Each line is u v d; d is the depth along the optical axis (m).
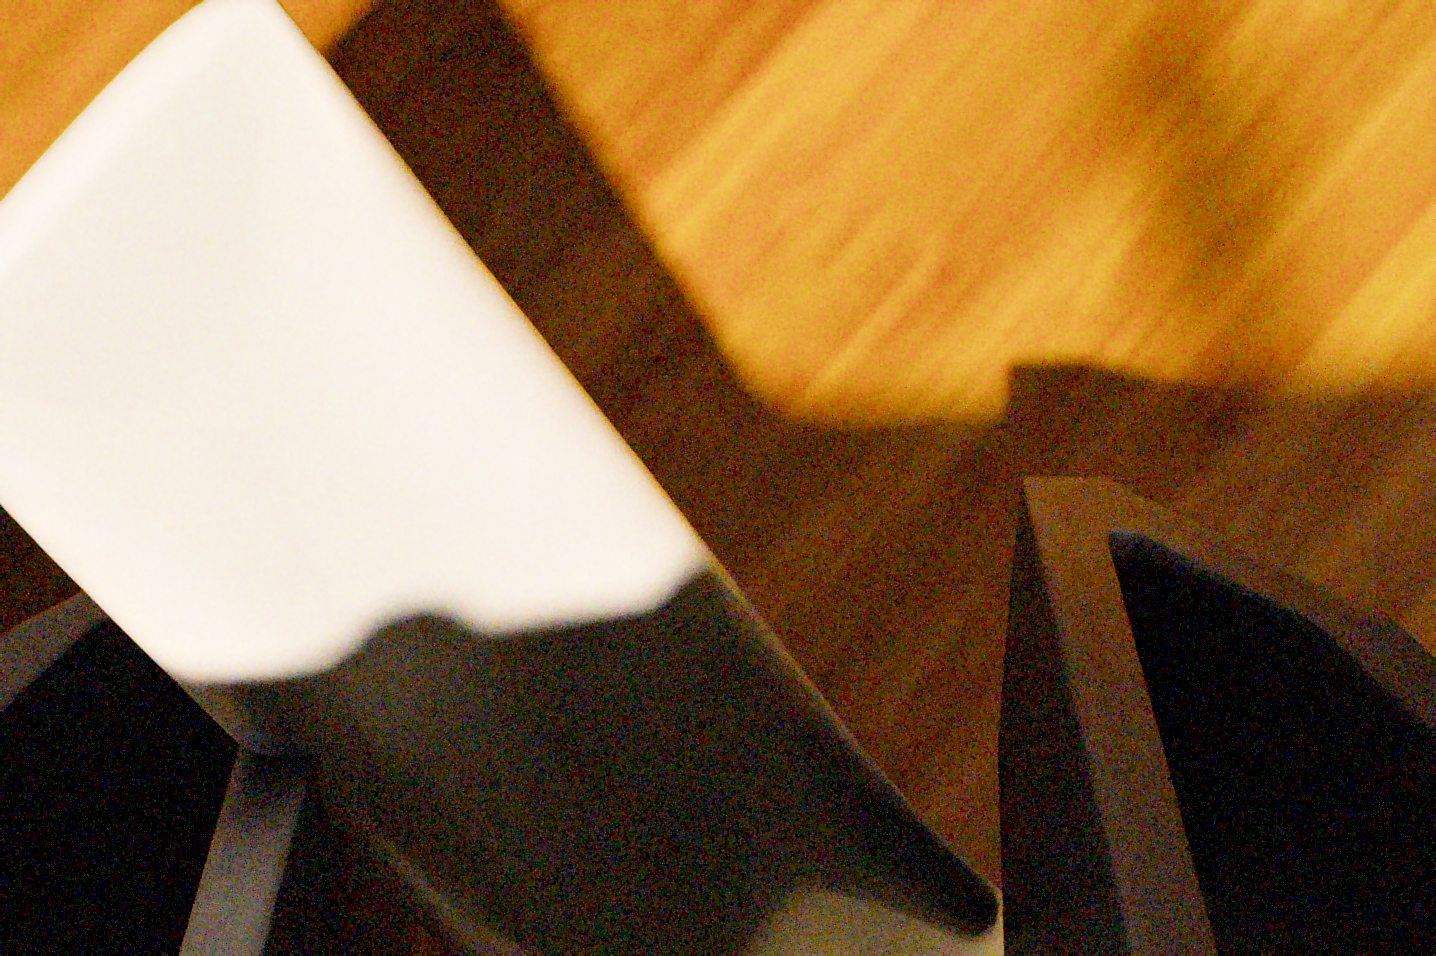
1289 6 0.146
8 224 0.081
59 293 0.083
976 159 0.140
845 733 0.113
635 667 0.103
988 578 0.148
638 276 0.134
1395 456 0.157
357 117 0.086
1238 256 0.149
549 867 0.105
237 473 0.090
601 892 0.108
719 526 0.140
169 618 0.090
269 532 0.091
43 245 0.082
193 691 0.094
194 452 0.088
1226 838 0.114
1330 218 0.151
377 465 0.093
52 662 0.104
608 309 0.134
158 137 0.082
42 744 0.105
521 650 0.100
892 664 0.147
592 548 0.099
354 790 0.098
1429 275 0.154
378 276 0.089
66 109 0.121
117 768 0.109
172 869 0.115
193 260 0.085
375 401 0.091
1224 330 0.150
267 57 0.083
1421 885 0.105
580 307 0.134
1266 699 0.108
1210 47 0.144
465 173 0.129
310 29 0.124
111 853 0.112
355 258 0.088
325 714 0.095
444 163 0.129
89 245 0.083
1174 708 0.113
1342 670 0.103
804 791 0.111
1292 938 0.113
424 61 0.127
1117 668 0.101
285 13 0.083
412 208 0.089
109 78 0.121
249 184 0.085
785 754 0.110
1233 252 0.148
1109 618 0.104
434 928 0.105
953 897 0.121
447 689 0.099
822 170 0.137
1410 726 0.101
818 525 0.142
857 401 0.141
